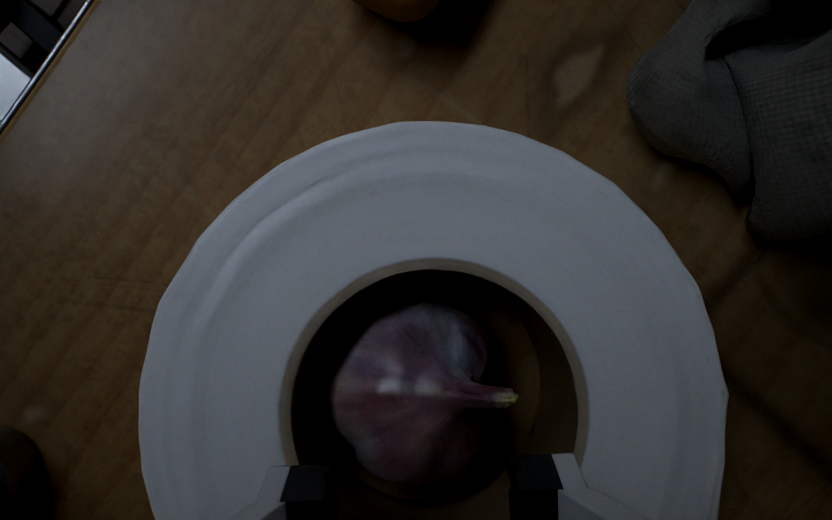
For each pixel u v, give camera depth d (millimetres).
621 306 199
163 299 195
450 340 216
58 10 1129
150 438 196
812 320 256
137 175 247
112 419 248
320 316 197
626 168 253
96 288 247
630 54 252
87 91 246
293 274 197
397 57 250
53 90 246
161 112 247
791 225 234
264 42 248
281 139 249
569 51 252
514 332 253
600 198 198
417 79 250
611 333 199
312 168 196
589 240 198
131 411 249
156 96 247
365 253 197
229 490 197
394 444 210
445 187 198
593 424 199
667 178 254
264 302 196
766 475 256
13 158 246
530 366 253
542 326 212
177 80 247
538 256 199
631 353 200
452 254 198
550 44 251
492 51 251
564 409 216
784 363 256
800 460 256
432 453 211
